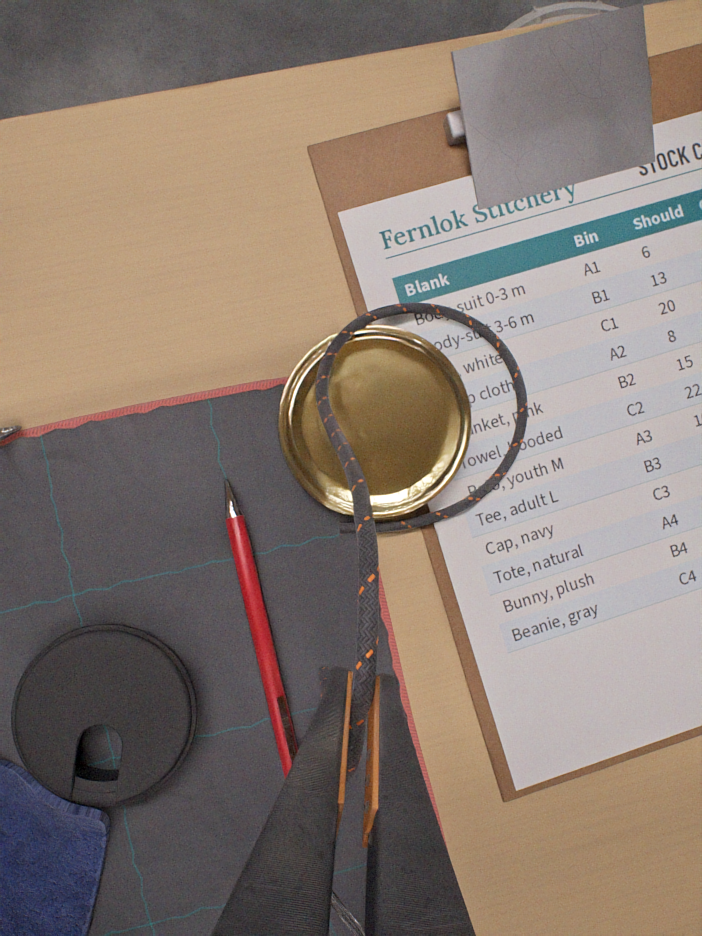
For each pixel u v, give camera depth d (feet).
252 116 1.095
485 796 1.099
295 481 1.085
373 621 0.543
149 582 1.065
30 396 1.061
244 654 1.074
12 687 1.047
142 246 1.078
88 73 3.508
